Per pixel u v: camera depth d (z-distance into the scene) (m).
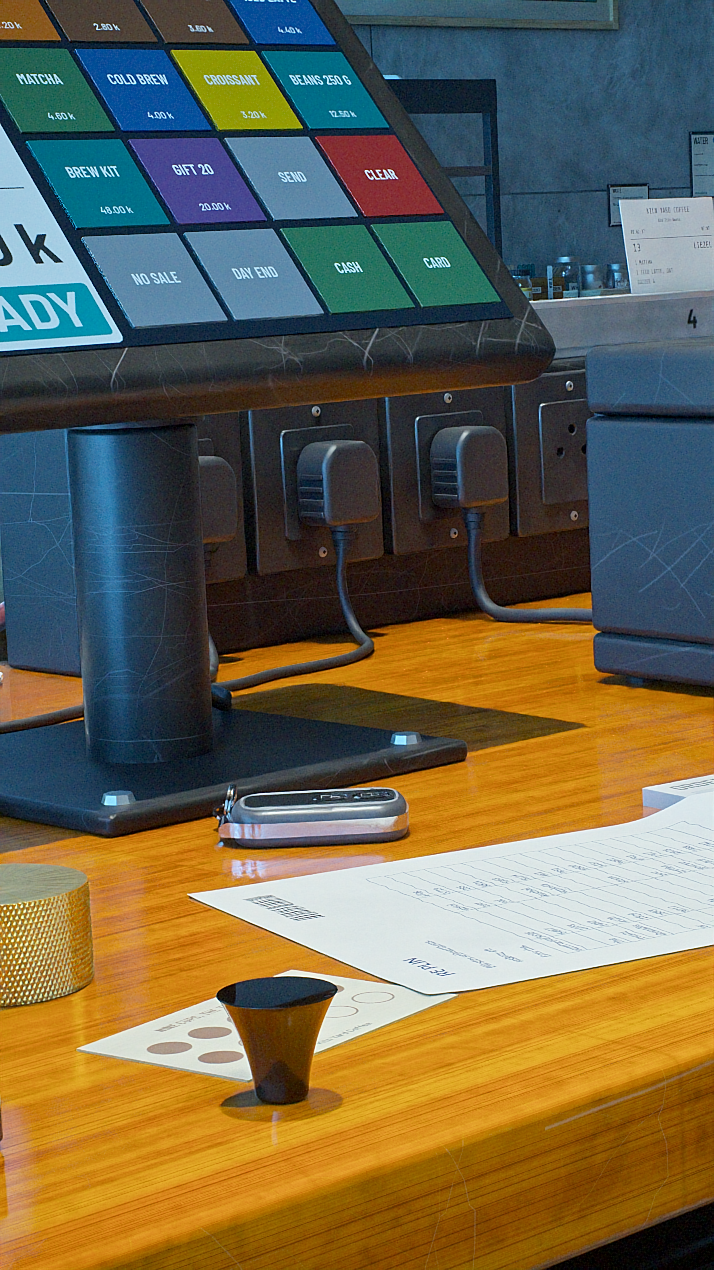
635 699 1.189
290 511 1.386
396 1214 0.615
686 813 0.937
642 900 0.832
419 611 1.462
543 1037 0.698
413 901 0.844
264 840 0.928
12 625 1.354
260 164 1.068
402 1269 0.618
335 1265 0.604
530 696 1.209
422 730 1.138
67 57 1.047
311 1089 0.664
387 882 0.870
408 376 1.051
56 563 1.322
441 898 0.846
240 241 1.033
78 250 0.987
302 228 1.057
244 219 1.043
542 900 0.838
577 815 0.959
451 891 0.855
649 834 0.921
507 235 7.340
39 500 1.326
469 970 0.762
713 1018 0.707
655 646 1.205
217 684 1.253
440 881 0.868
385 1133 0.629
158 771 1.032
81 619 1.057
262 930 0.819
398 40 7.037
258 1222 0.589
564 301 1.552
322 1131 0.632
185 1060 0.690
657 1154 0.672
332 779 1.022
